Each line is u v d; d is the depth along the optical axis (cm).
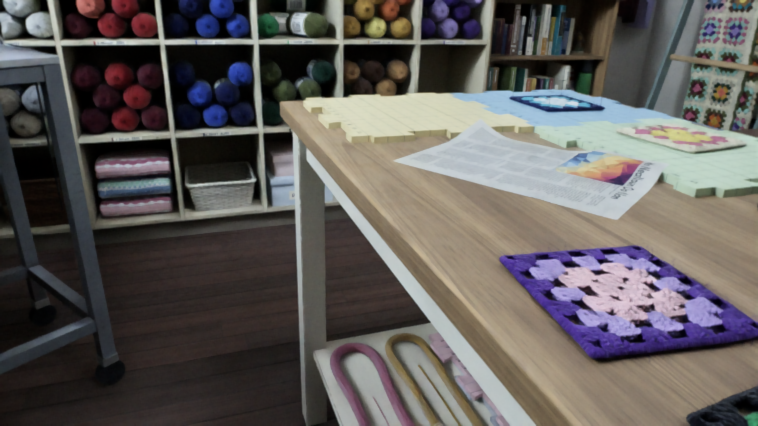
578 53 277.4
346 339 122.1
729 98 242.3
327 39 211.2
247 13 210.6
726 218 52.5
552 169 65.8
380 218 51.9
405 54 234.0
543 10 253.2
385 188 57.7
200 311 169.8
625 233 48.3
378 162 66.6
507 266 40.6
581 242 46.2
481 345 34.9
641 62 311.2
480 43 231.0
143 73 194.2
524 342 32.4
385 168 64.4
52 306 159.7
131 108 201.4
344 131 81.1
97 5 180.2
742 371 30.3
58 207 200.6
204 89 203.5
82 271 123.3
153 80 195.8
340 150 71.2
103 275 188.8
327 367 112.7
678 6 286.1
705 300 36.2
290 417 128.3
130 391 134.7
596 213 52.6
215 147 244.1
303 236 106.5
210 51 228.1
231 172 244.7
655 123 89.2
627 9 273.9
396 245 48.4
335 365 110.3
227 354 150.0
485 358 34.6
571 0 276.5
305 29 209.0
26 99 184.0
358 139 75.0
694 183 59.5
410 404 103.2
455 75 262.3
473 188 58.5
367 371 111.9
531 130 84.3
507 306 36.2
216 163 241.3
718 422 26.4
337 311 172.2
